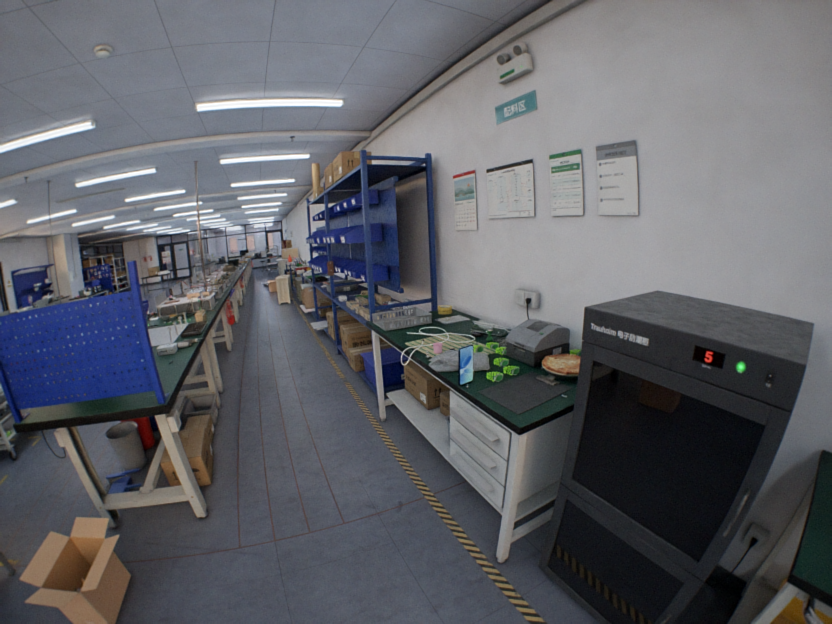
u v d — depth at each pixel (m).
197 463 1.713
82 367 1.023
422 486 1.838
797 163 0.574
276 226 23.205
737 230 0.826
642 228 1.192
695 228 0.977
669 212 1.064
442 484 1.846
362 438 2.356
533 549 1.312
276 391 3.126
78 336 1.000
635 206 1.191
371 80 2.299
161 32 1.115
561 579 1.039
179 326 2.501
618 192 1.252
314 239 4.247
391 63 2.030
